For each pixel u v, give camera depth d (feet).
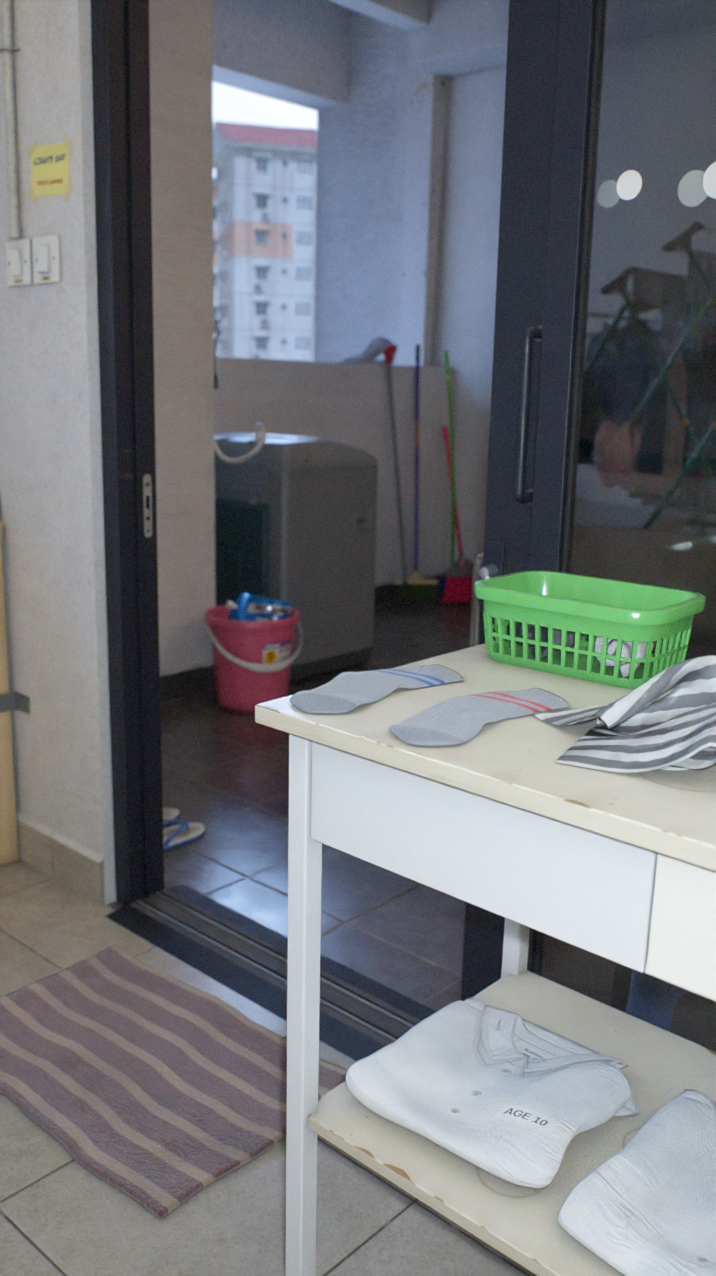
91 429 6.704
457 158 17.726
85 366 6.622
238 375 14.956
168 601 12.039
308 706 3.263
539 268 4.711
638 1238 3.017
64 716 7.414
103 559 6.938
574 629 3.667
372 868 8.095
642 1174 3.244
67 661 7.279
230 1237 4.531
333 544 13.076
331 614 13.262
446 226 18.085
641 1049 4.042
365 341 19.246
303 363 15.830
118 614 6.939
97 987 6.365
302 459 12.436
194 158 11.270
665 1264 2.932
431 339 18.465
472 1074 3.774
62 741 7.483
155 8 10.610
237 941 6.937
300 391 15.882
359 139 18.625
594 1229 3.048
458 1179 3.350
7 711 7.797
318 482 12.699
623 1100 3.652
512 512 5.007
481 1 15.838
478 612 7.828
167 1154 4.990
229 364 14.804
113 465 6.720
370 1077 3.639
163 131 10.932
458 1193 3.291
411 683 3.557
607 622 3.577
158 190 11.013
